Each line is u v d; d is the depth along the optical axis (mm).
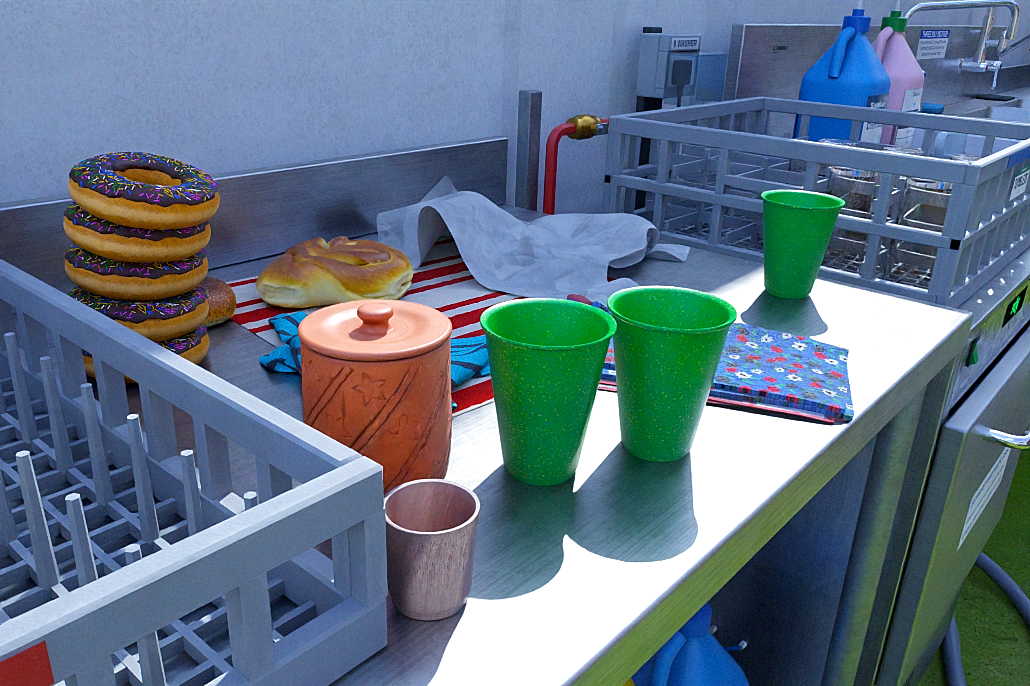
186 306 653
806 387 663
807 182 1066
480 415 625
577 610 429
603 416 631
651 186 1217
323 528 345
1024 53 4092
